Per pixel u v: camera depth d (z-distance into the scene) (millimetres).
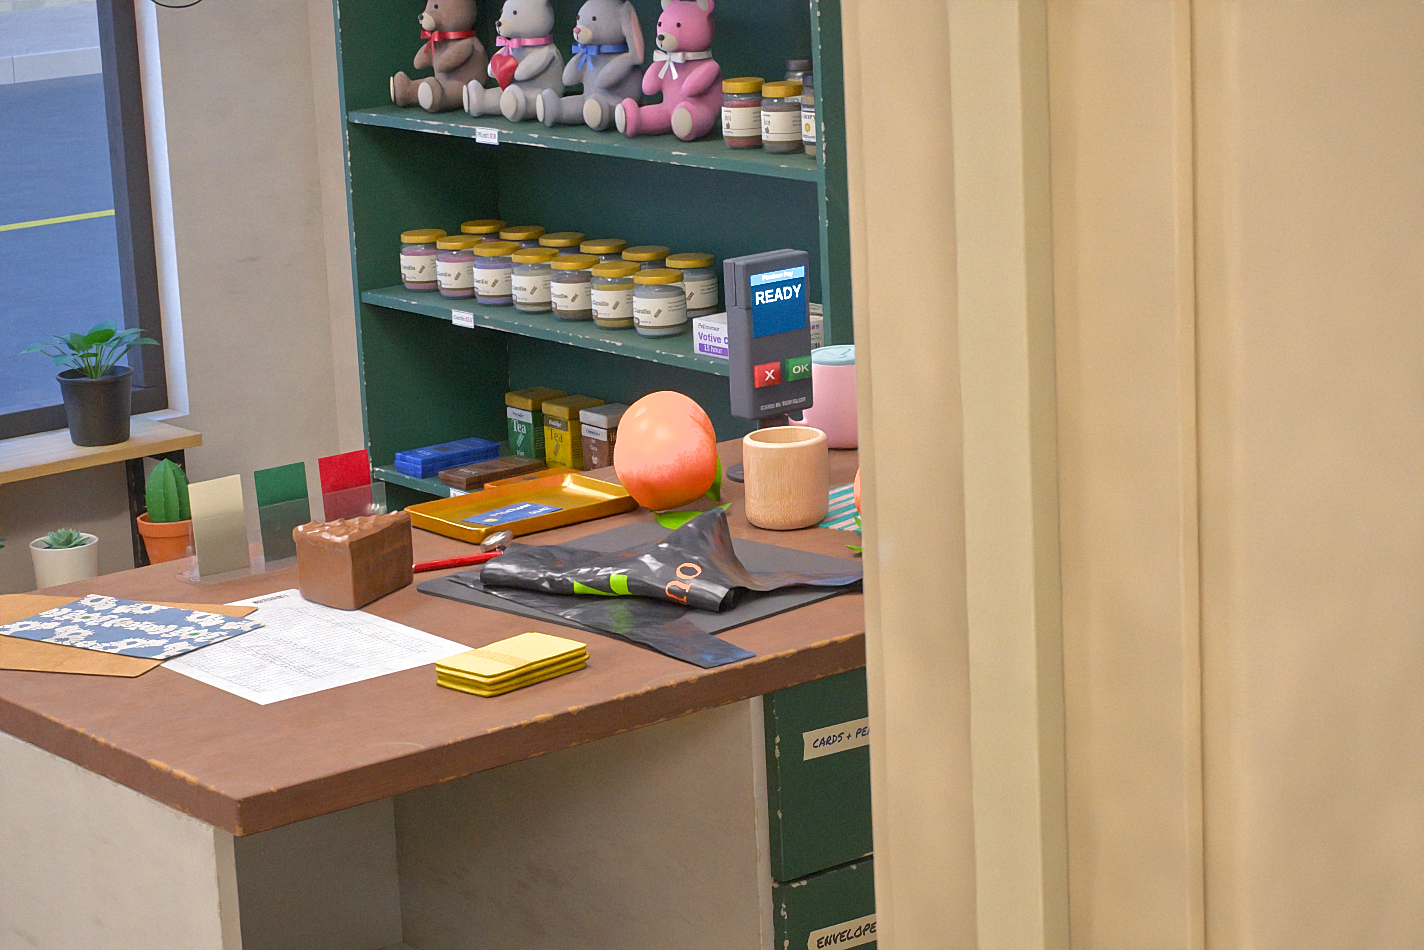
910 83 944
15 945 2867
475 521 3295
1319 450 897
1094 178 893
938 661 978
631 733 3005
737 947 2935
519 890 3195
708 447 3255
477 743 2642
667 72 5120
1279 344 881
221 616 3000
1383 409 910
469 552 3198
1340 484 904
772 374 3405
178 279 6172
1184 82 867
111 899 2707
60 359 5850
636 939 3055
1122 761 924
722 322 4989
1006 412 920
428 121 5455
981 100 906
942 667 977
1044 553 925
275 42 6223
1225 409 878
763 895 2899
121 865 2683
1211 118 864
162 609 3035
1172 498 891
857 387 993
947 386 954
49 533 5778
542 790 3134
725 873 2930
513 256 5414
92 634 2967
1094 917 944
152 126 6147
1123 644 916
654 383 5589
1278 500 890
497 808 3200
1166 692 906
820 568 3066
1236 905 907
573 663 2790
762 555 3122
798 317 3422
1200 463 888
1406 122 899
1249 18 857
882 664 1006
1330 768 918
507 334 5903
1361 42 883
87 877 2735
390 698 2744
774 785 2871
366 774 2582
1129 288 890
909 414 969
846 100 975
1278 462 888
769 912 2907
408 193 5735
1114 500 909
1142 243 884
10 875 2850
